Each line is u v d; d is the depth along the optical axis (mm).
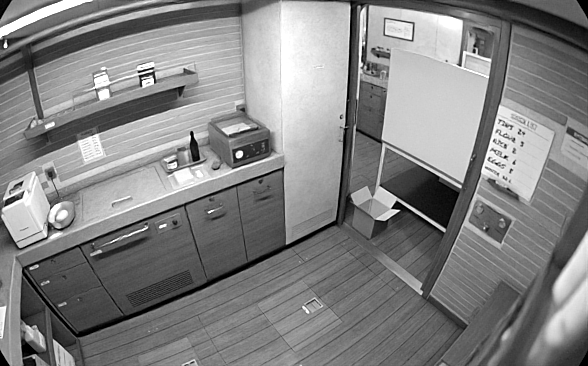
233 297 2140
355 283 2250
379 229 2680
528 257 1245
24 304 1199
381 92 3868
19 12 409
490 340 664
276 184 2101
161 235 1723
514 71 1051
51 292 1343
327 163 2311
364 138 4406
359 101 4278
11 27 435
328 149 2245
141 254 1688
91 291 1546
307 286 2239
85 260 1445
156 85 1501
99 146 1691
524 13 657
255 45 1839
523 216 1237
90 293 1546
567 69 794
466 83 1801
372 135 4331
